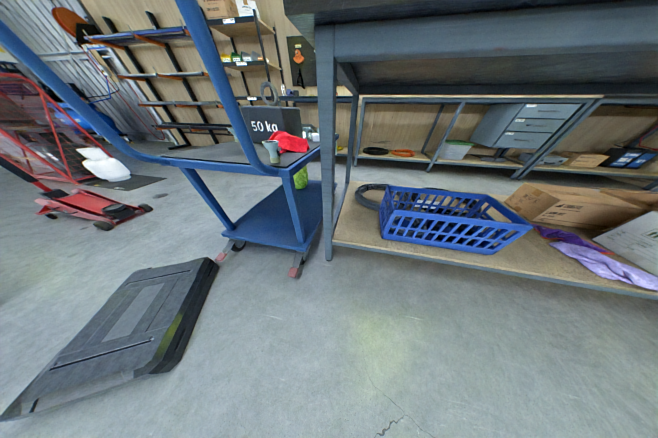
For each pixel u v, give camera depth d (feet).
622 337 1.840
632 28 0.630
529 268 1.847
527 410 1.374
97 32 7.305
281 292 2.231
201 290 2.060
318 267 2.598
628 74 1.629
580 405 1.402
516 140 5.308
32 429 1.253
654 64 1.309
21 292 2.172
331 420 1.313
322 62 0.904
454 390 1.466
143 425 1.277
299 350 1.693
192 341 1.744
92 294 2.164
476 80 2.054
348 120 7.738
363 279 2.425
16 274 2.402
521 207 2.866
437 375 1.548
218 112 8.888
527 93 2.291
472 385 1.495
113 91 10.251
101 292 2.190
